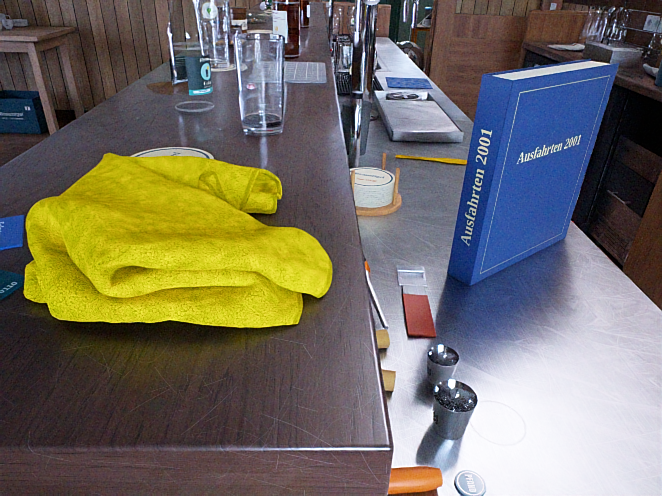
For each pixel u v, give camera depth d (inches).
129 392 10.92
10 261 15.44
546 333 25.57
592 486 17.99
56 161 23.10
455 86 172.99
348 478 10.32
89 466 9.91
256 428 10.18
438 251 32.67
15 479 10.05
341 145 26.47
